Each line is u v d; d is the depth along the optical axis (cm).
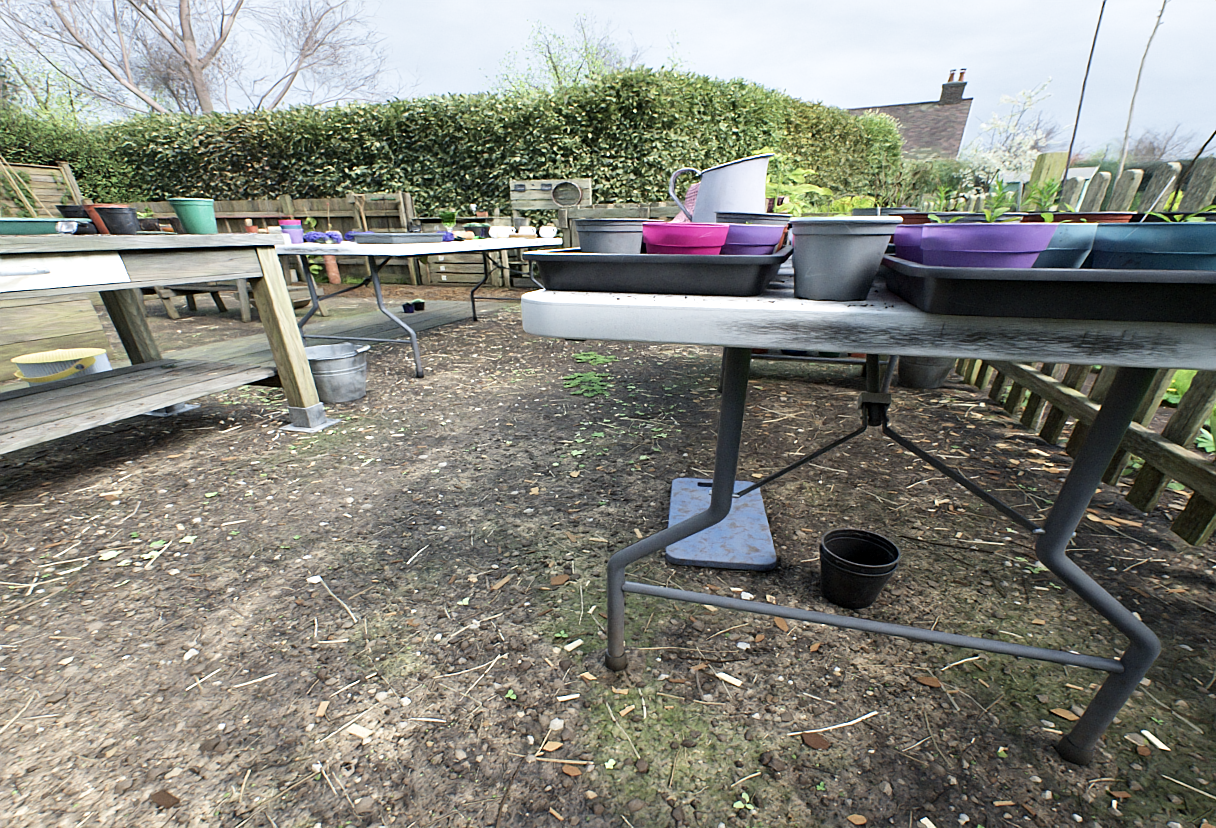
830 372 264.7
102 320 420.8
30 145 783.9
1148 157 2878.7
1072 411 156.1
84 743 74.6
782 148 909.2
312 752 73.2
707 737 75.1
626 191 730.9
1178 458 116.6
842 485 148.6
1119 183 154.7
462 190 774.8
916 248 51.5
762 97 816.5
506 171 732.6
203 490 146.8
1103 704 66.0
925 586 106.7
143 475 155.9
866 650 90.4
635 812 65.6
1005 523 129.3
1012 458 164.8
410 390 237.4
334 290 626.2
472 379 254.6
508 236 349.5
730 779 69.5
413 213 647.9
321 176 789.9
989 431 187.4
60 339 270.8
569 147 684.9
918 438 181.3
